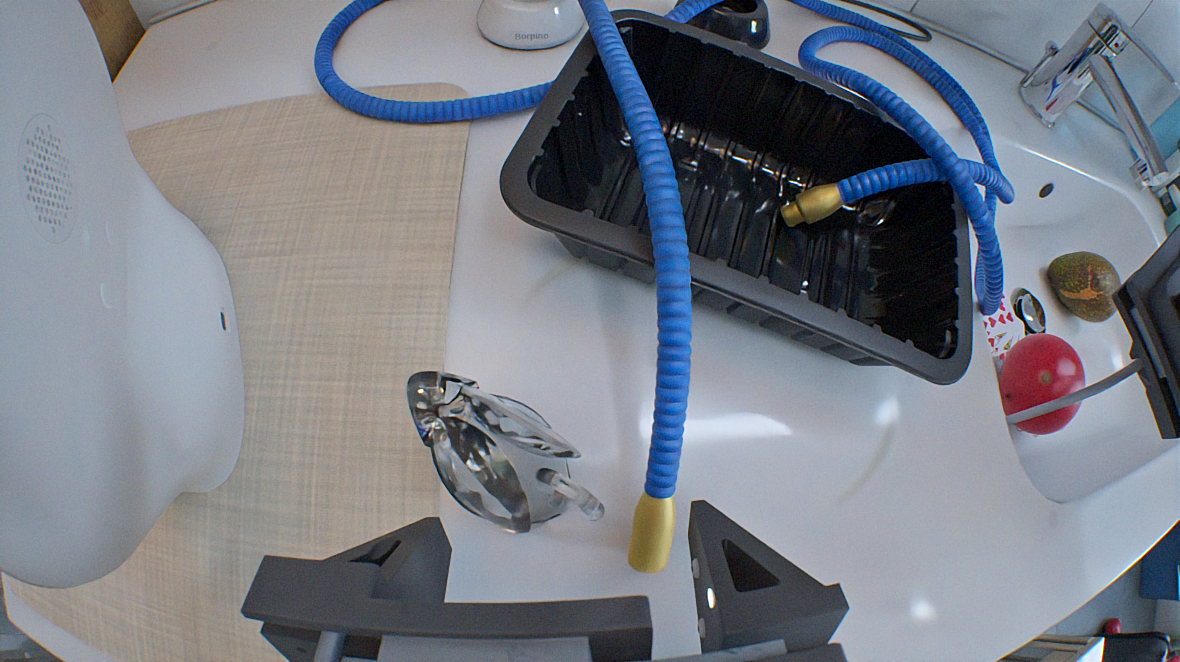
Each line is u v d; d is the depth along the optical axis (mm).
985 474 206
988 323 370
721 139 244
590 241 161
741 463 197
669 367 154
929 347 178
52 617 122
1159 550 952
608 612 84
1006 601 184
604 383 203
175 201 206
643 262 162
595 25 183
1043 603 184
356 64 249
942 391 218
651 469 164
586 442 194
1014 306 384
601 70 199
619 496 189
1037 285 400
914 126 181
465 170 229
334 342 193
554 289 214
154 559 150
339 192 216
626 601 86
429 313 201
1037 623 180
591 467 191
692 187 237
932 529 195
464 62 255
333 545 167
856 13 307
